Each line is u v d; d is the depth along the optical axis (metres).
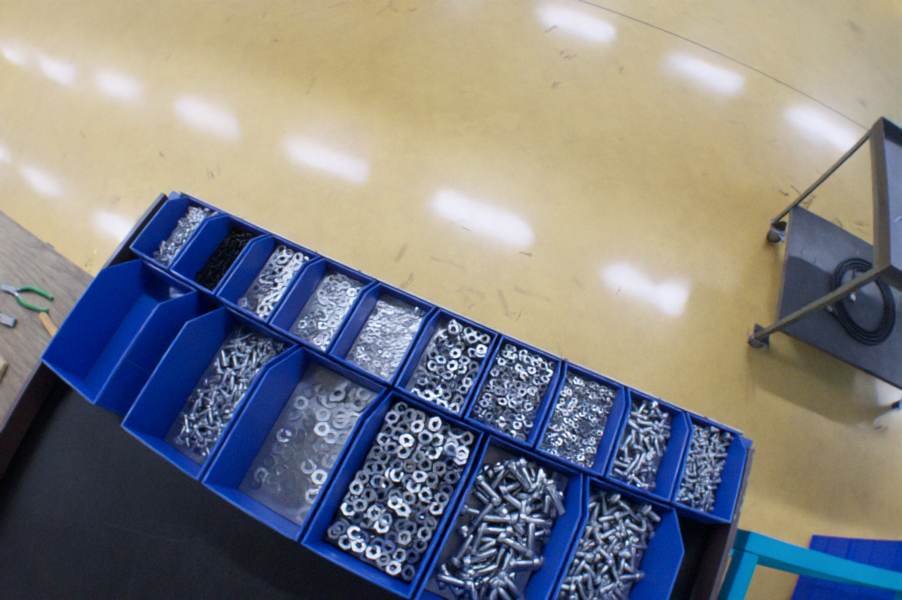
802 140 2.246
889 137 1.258
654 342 1.854
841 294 1.246
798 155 2.207
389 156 2.192
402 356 0.800
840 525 1.526
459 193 2.113
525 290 1.943
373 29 2.526
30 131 2.365
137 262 0.794
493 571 0.615
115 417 0.724
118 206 2.129
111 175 2.202
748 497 1.608
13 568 0.567
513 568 0.618
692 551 0.662
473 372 0.781
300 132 2.257
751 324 1.871
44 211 2.136
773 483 1.621
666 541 0.609
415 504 0.664
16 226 1.130
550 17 2.556
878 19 2.779
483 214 2.073
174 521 0.654
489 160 2.177
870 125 2.315
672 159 2.182
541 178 2.139
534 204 2.090
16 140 2.347
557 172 2.151
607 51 2.453
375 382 0.722
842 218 2.065
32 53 2.674
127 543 0.627
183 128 2.296
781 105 2.337
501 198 2.102
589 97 2.322
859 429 1.674
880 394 1.725
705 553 0.656
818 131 2.275
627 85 2.358
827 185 2.139
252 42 2.522
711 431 0.725
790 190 2.123
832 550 1.358
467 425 0.696
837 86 2.425
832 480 1.603
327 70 2.411
